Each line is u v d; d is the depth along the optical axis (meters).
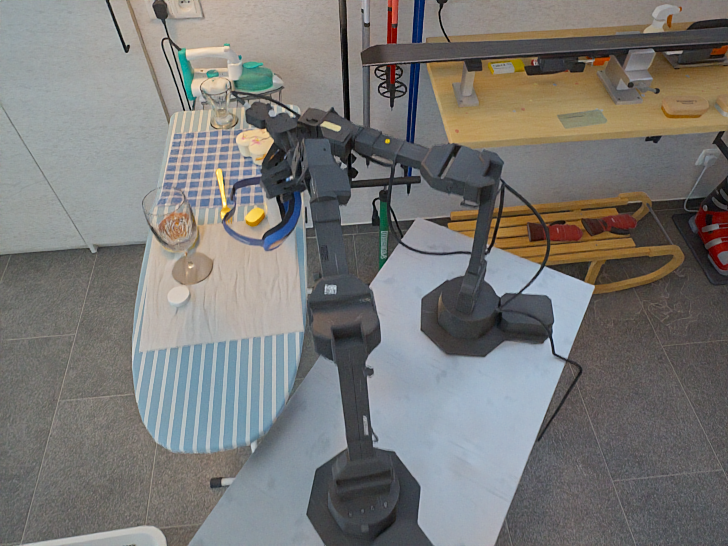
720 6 1.798
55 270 2.360
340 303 0.853
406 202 2.362
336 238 0.871
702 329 2.151
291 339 1.153
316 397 1.175
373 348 0.810
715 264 2.318
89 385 2.027
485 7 1.725
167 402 1.068
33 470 1.837
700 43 1.561
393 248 2.419
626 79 1.577
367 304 0.829
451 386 1.188
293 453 1.101
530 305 1.250
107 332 2.166
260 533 1.011
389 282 1.361
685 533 1.702
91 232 2.293
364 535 0.988
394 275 1.374
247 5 1.650
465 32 1.783
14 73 1.724
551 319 1.226
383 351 1.242
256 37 1.729
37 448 1.883
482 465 1.083
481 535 1.006
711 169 2.383
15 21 1.601
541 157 2.235
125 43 1.683
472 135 1.555
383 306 1.317
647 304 2.226
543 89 1.687
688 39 1.573
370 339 0.800
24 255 2.413
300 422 1.141
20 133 1.893
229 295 1.223
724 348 2.099
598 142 2.202
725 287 2.276
